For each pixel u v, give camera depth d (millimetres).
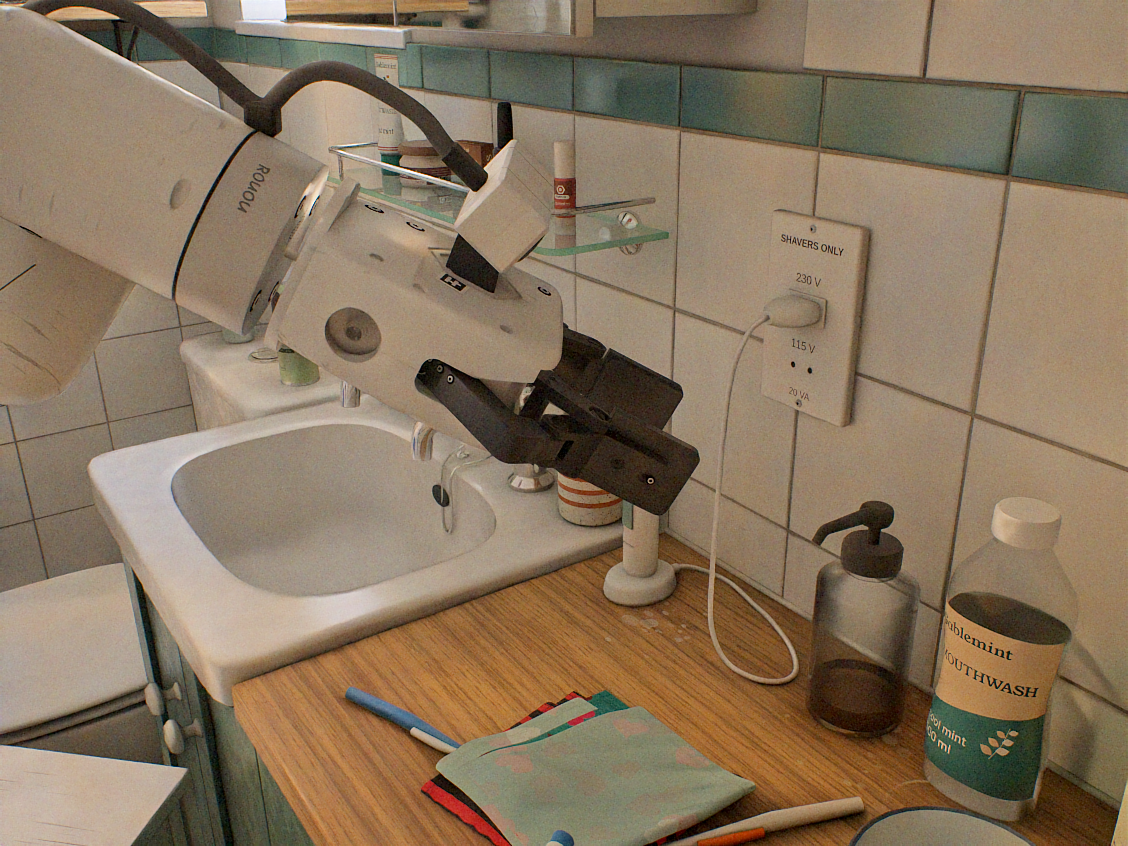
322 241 378
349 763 699
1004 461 666
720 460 758
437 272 398
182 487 1118
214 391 1546
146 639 1188
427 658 807
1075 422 620
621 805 648
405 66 1216
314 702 759
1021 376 642
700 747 710
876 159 697
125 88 375
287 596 871
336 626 828
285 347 1435
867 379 747
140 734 1459
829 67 709
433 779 678
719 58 805
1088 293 595
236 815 1004
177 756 1251
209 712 994
